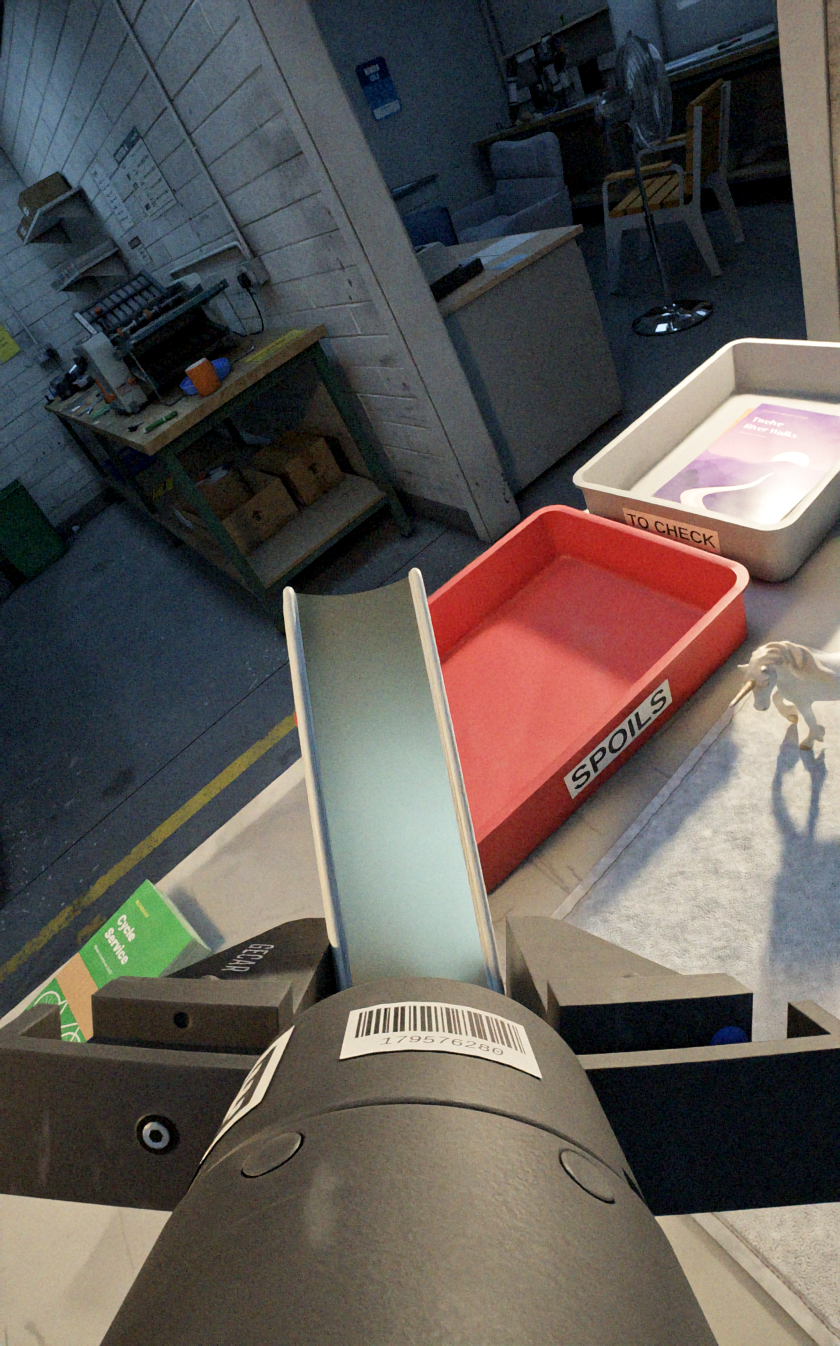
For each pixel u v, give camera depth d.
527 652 0.637
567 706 0.571
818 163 0.778
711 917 0.402
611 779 0.508
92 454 4.678
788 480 0.638
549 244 2.139
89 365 2.327
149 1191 0.097
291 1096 0.069
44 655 3.419
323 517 2.551
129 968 0.533
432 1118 0.058
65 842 2.209
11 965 1.893
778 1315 0.260
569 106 4.354
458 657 0.673
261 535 2.610
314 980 0.146
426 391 2.006
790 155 0.797
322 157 1.569
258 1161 0.056
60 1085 0.099
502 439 2.355
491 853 0.463
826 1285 0.259
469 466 2.188
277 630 2.560
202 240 2.445
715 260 3.205
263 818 0.637
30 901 2.069
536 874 0.480
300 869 0.575
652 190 3.350
